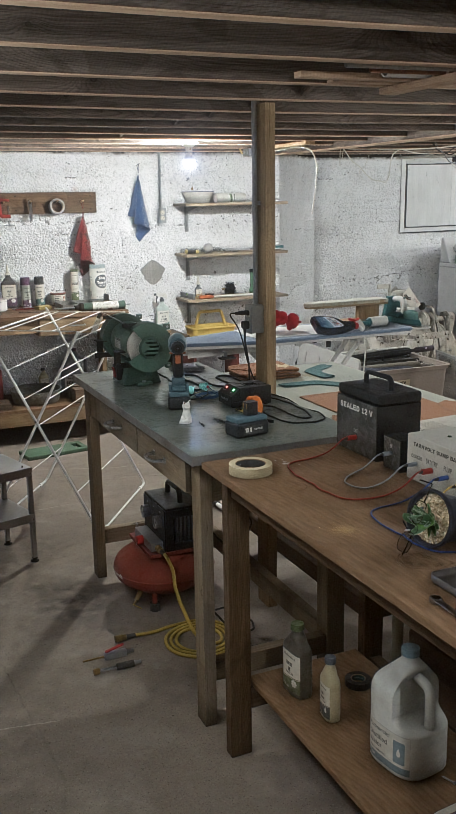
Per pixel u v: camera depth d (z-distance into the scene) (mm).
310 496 2063
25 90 2566
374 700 2092
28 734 2627
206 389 3206
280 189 6634
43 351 6139
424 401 3213
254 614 3338
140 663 3006
